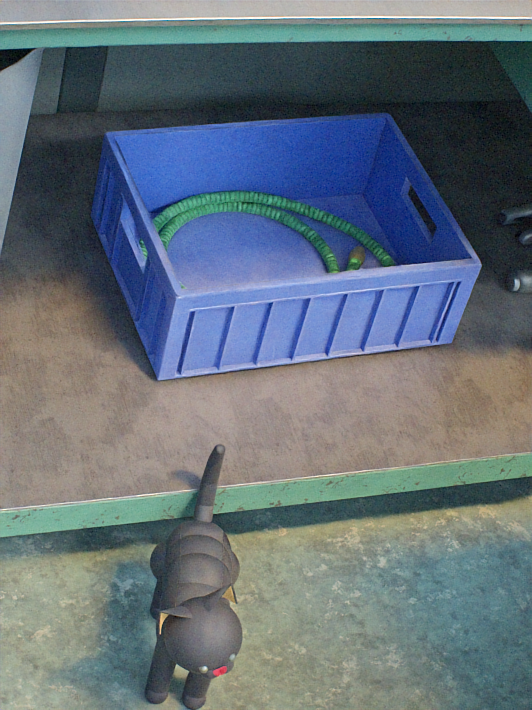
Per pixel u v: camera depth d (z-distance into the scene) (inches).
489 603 83.14
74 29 54.91
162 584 73.34
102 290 83.54
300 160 88.40
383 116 88.17
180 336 77.75
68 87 92.24
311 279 78.15
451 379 83.88
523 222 93.80
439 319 83.58
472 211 93.58
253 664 77.97
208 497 75.31
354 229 88.87
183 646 68.36
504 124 100.08
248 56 94.42
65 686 75.14
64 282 83.43
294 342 81.36
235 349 80.30
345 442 79.54
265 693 76.96
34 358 79.47
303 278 78.09
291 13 55.31
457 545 85.40
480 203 94.23
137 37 55.93
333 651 79.35
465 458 80.29
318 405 80.88
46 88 91.94
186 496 75.96
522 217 93.21
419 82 99.64
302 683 77.73
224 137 85.30
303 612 80.63
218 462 73.77
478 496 88.02
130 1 54.06
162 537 82.19
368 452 79.37
